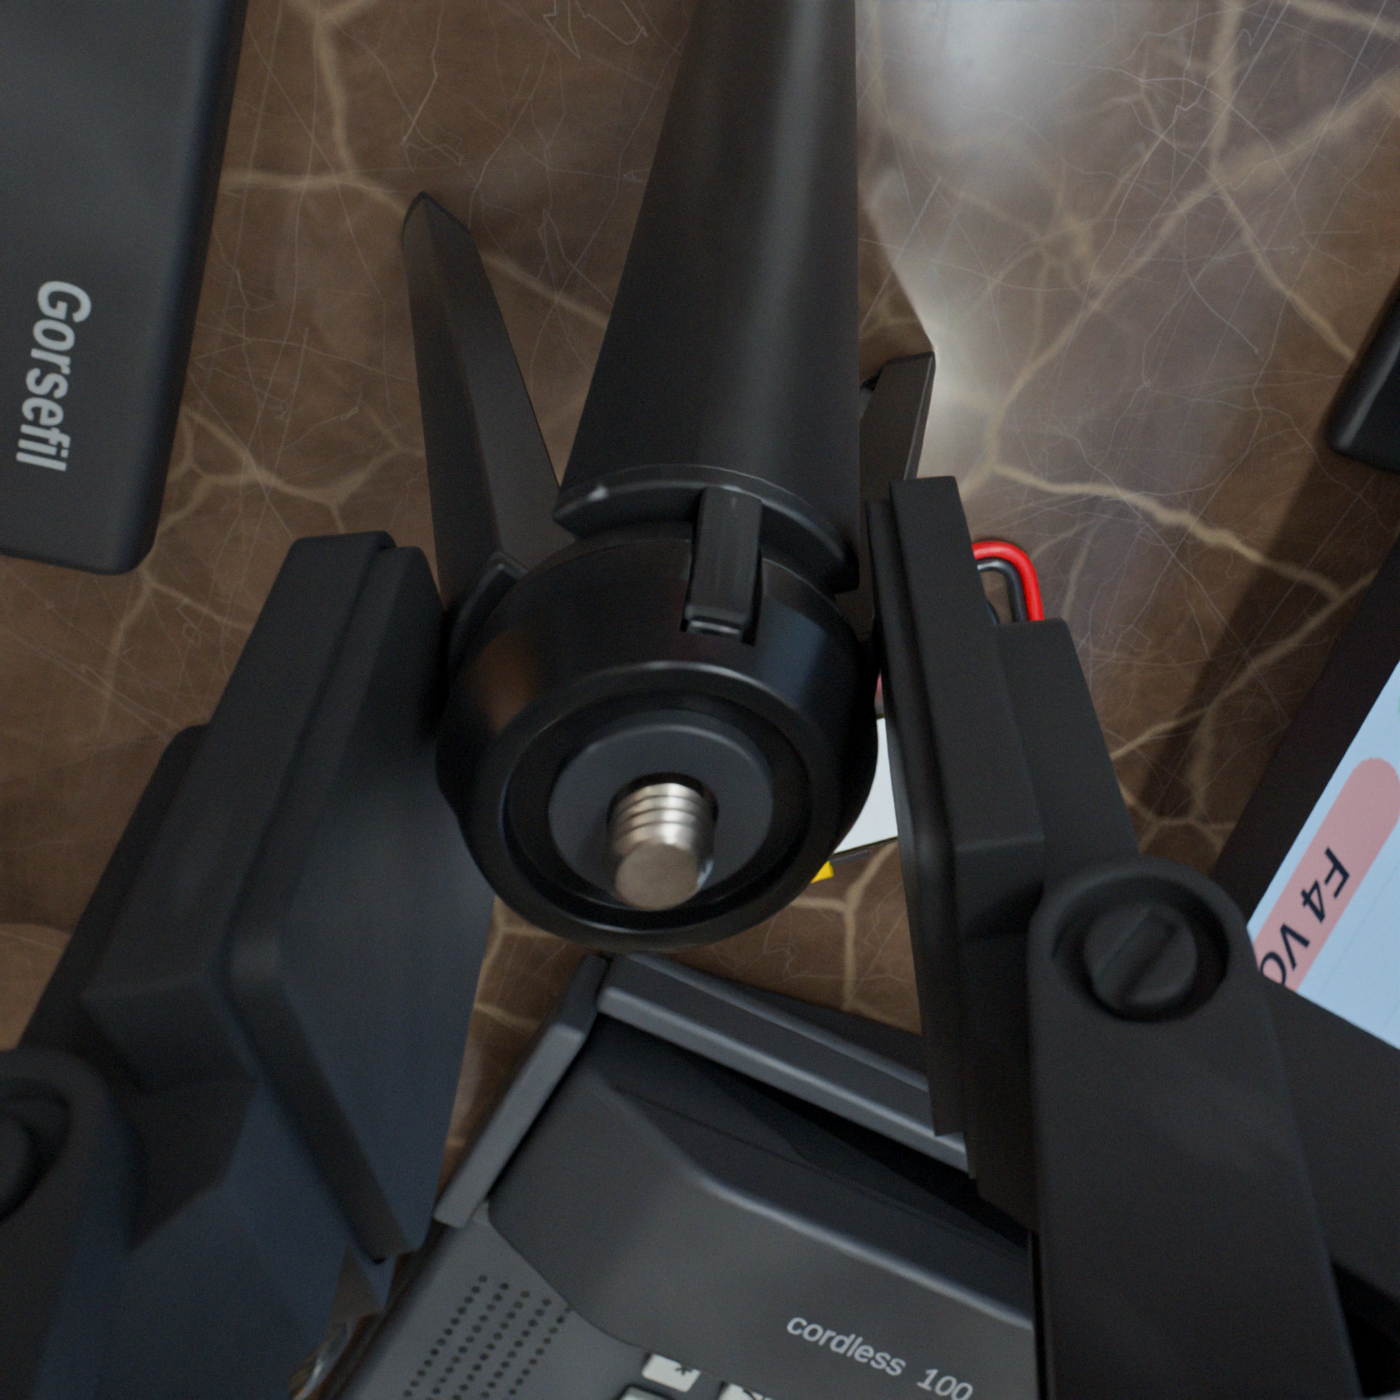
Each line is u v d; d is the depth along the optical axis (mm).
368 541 94
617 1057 285
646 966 294
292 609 88
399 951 86
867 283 253
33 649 250
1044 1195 60
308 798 76
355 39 219
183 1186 66
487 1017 307
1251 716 318
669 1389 327
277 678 83
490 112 227
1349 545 303
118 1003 65
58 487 224
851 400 119
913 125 242
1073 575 291
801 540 99
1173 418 279
